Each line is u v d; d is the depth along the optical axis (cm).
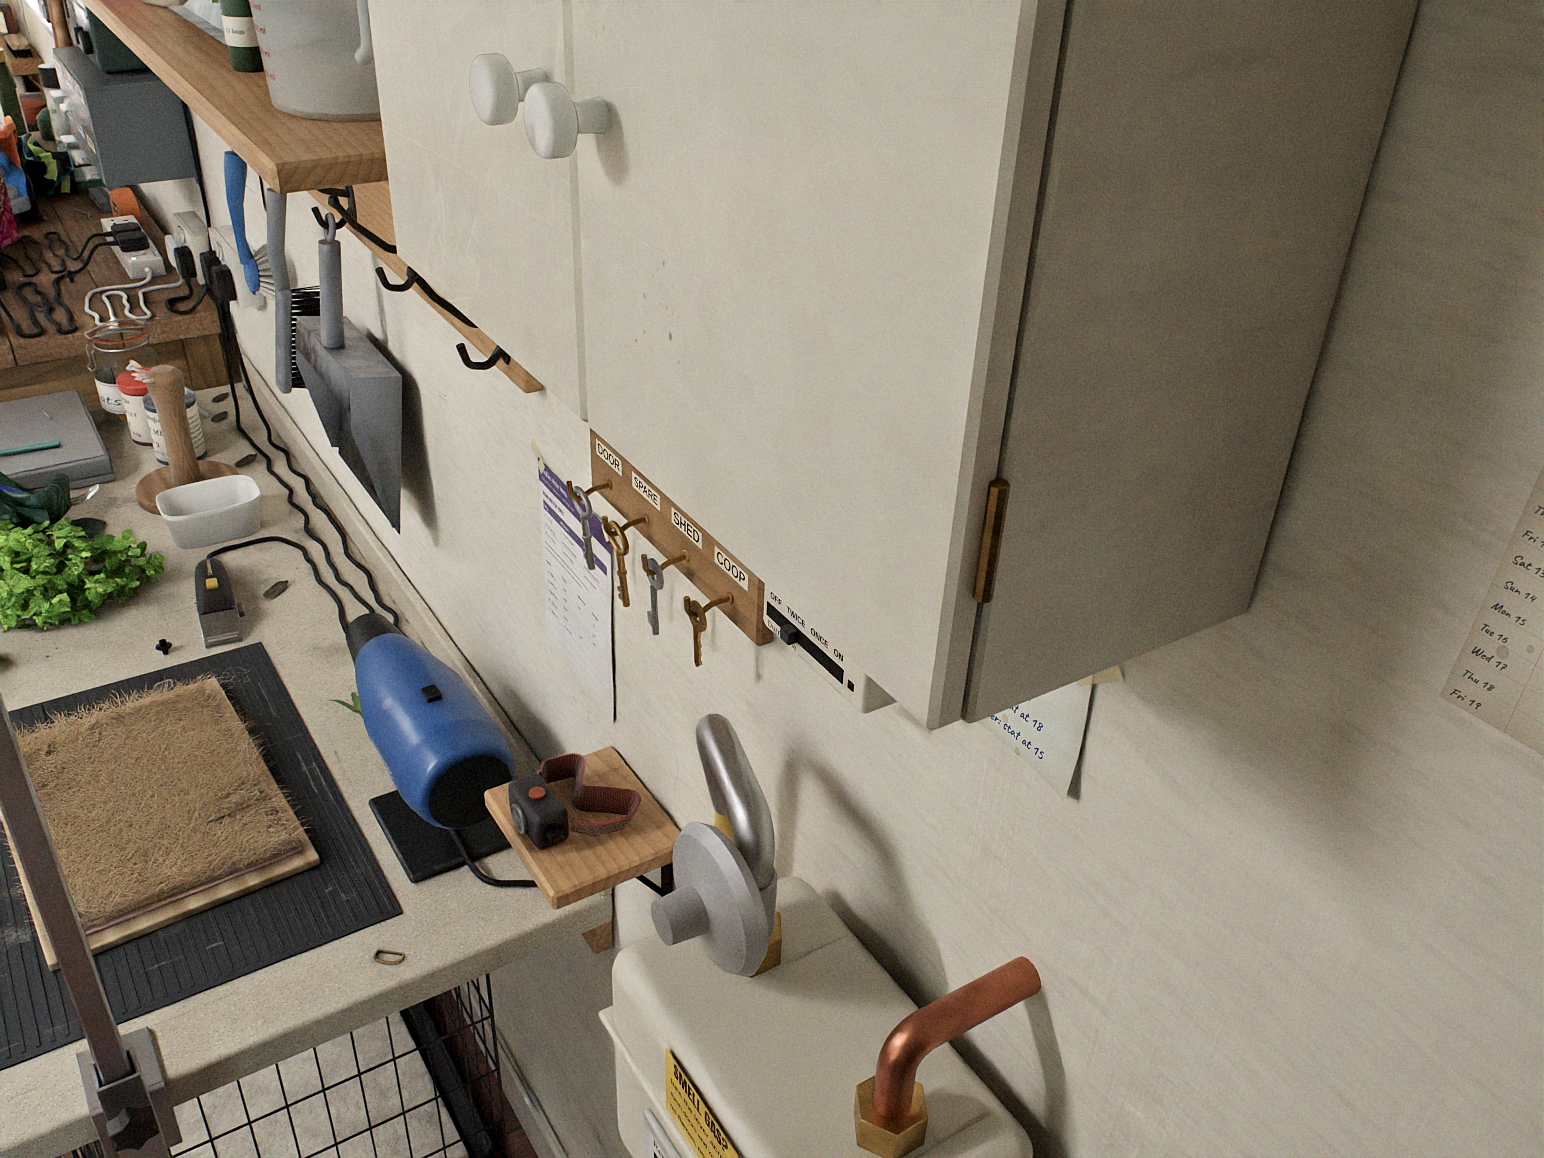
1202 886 61.4
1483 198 41.7
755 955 77.9
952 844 78.8
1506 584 44.2
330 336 149.3
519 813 111.6
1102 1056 71.5
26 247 255.5
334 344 149.9
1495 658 45.2
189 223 235.1
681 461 57.6
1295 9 38.7
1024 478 42.3
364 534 185.5
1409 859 51.0
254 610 177.1
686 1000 82.3
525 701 145.7
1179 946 63.8
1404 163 43.7
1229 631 55.7
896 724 80.6
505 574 139.7
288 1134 195.7
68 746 148.6
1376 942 53.4
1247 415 47.3
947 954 82.7
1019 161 35.8
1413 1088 53.7
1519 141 40.4
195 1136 194.8
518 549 133.8
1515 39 39.7
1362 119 42.8
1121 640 50.0
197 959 126.9
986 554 42.6
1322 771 53.5
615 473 103.1
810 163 43.4
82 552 171.7
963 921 80.0
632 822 115.6
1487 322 42.7
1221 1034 62.8
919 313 40.6
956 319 39.2
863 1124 73.0
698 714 105.9
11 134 263.2
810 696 89.2
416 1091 202.5
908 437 42.8
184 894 131.7
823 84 41.7
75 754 148.0
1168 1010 65.7
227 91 101.4
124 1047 118.0
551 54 57.9
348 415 164.8
